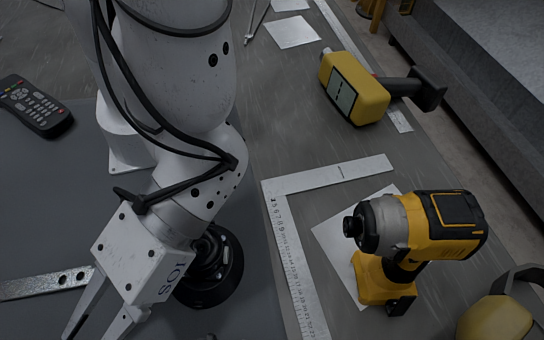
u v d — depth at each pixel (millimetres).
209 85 222
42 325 384
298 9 879
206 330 387
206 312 399
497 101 1887
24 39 749
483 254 463
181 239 300
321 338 386
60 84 657
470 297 425
